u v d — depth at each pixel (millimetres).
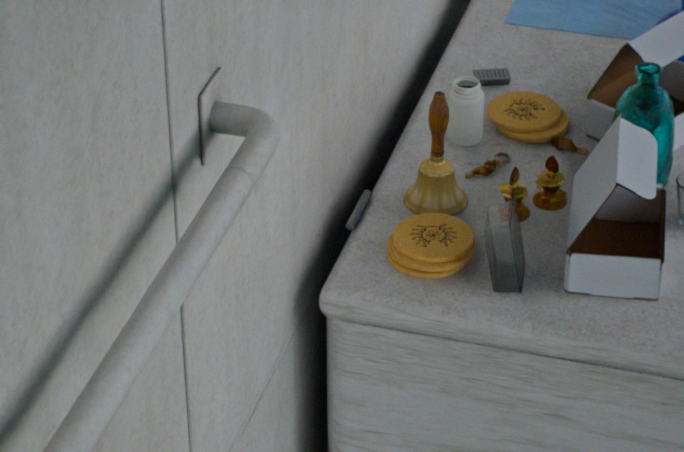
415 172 2481
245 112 1847
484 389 2286
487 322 2221
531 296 2255
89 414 1471
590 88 2661
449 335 2242
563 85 2668
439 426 2338
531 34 2792
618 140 2252
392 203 2421
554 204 2412
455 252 2282
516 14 2842
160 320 1579
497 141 2544
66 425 1458
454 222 2335
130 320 1574
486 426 2317
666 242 2347
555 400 2264
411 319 2244
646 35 2468
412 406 2333
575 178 2349
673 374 2180
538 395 2267
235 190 1737
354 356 2315
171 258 1645
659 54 2455
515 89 2659
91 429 1463
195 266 1645
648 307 2236
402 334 2275
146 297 1598
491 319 2222
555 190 2402
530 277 2287
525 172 2481
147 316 1573
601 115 2518
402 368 2304
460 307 2237
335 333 2312
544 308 2235
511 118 2553
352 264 2310
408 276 2289
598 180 2247
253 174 1769
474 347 2255
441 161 2384
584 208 2244
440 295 2257
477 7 2863
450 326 2233
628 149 2245
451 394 2305
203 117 1836
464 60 2728
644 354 2178
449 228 2324
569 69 2705
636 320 2215
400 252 2294
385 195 2436
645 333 2194
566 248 2337
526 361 2244
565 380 2243
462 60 2728
